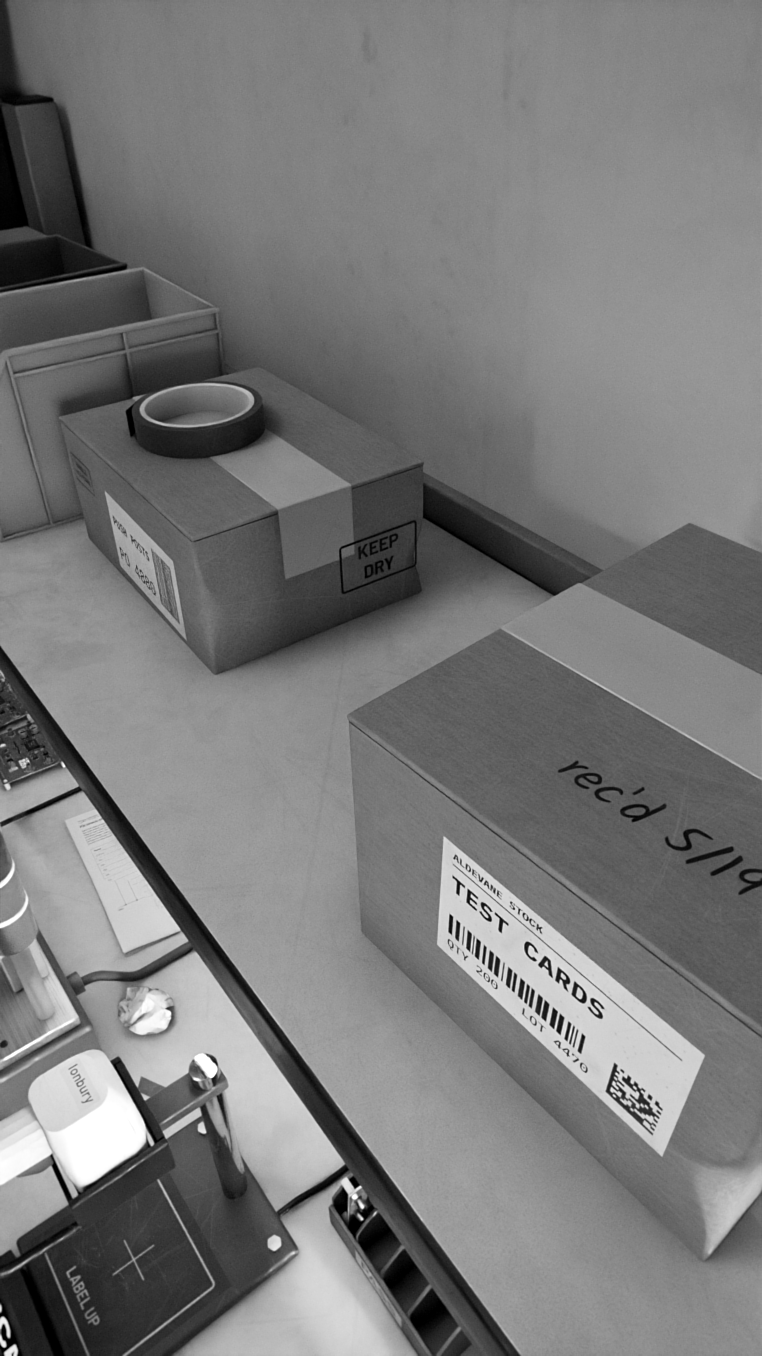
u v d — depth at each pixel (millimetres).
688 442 545
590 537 641
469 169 600
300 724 504
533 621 364
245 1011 391
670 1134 278
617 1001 269
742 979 238
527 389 634
